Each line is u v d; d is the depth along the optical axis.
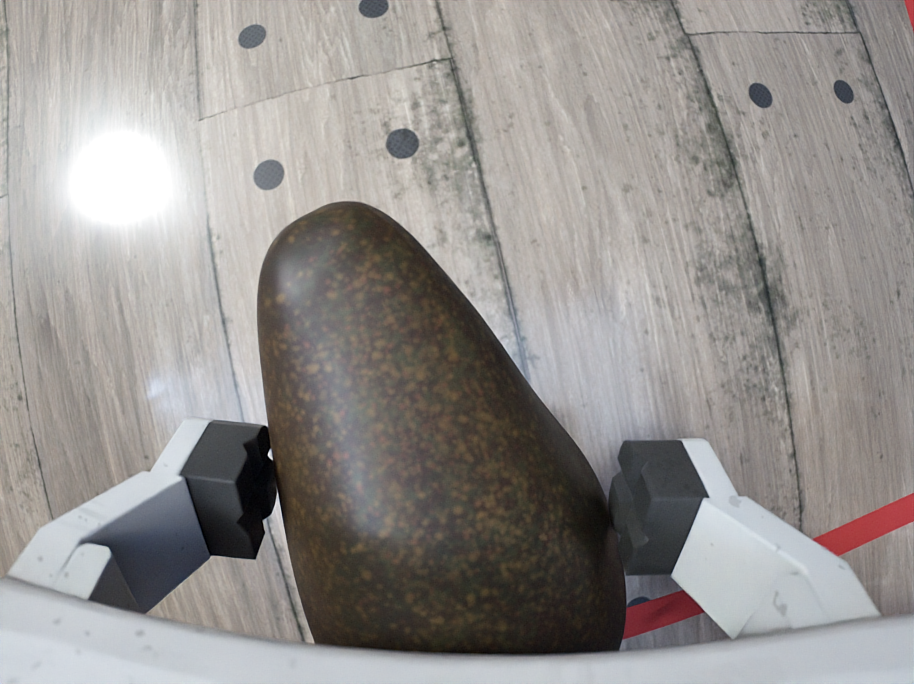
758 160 0.221
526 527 0.080
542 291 0.216
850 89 0.224
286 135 0.217
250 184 0.216
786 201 0.220
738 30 0.223
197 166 0.216
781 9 0.225
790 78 0.223
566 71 0.220
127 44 0.218
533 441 0.087
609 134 0.220
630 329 0.216
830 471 0.216
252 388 0.213
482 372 0.085
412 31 0.220
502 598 0.076
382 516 0.076
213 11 0.219
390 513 0.076
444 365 0.082
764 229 0.219
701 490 0.079
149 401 0.212
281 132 0.217
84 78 0.217
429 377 0.081
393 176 0.217
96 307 0.213
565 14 0.222
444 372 0.082
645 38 0.222
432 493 0.077
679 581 0.084
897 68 0.225
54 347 0.212
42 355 0.211
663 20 0.223
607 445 0.215
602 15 0.222
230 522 0.082
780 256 0.219
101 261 0.214
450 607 0.074
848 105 0.223
